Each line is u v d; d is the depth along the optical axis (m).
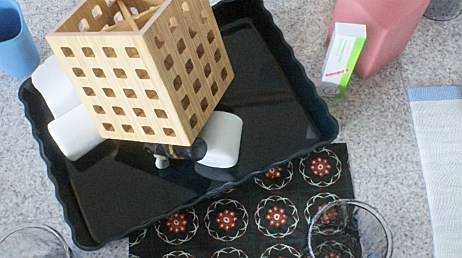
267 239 0.684
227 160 0.677
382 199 0.702
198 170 0.711
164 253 0.678
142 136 0.652
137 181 0.706
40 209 0.701
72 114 0.690
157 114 0.618
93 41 0.571
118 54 0.570
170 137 0.633
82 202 0.696
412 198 0.702
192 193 0.699
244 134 0.729
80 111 0.691
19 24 0.740
